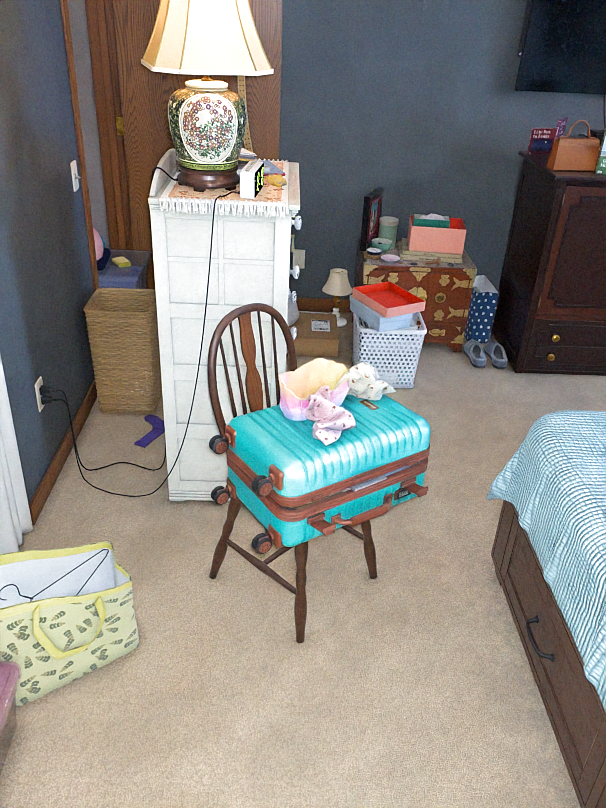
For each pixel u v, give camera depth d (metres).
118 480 2.717
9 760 1.726
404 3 3.462
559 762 1.787
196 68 1.875
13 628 1.712
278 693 1.922
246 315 2.007
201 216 2.089
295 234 4.039
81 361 3.022
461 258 3.681
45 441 2.591
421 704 1.913
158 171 2.116
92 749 1.759
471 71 3.620
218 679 1.952
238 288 2.212
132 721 1.830
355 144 3.793
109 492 2.644
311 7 3.465
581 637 1.599
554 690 1.822
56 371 2.691
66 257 2.770
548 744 1.829
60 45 2.627
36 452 2.499
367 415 1.906
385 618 2.172
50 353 2.614
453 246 3.653
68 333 2.826
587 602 1.573
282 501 1.712
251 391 2.082
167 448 2.509
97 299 3.099
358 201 3.948
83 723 1.819
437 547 2.466
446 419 3.231
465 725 1.864
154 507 2.585
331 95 3.668
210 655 2.021
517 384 3.564
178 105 2.003
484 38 3.545
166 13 1.871
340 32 3.521
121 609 1.912
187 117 1.999
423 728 1.851
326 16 3.485
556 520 1.757
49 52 2.510
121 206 3.843
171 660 2.000
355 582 2.300
